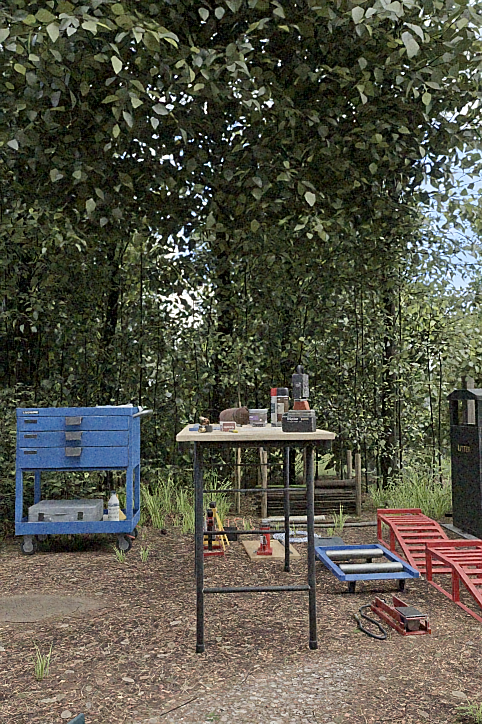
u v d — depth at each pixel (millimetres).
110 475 6684
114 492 3939
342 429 6430
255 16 4541
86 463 3835
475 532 4175
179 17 4367
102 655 2282
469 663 2183
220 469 5778
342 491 5183
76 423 3819
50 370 6133
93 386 6149
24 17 4050
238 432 2448
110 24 3909
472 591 2660
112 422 3861
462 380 6108
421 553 3777
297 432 2396
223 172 4818
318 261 6108
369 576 3007
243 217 5367
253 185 4796
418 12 4644
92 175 4663
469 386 6011
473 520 4206
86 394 6176
